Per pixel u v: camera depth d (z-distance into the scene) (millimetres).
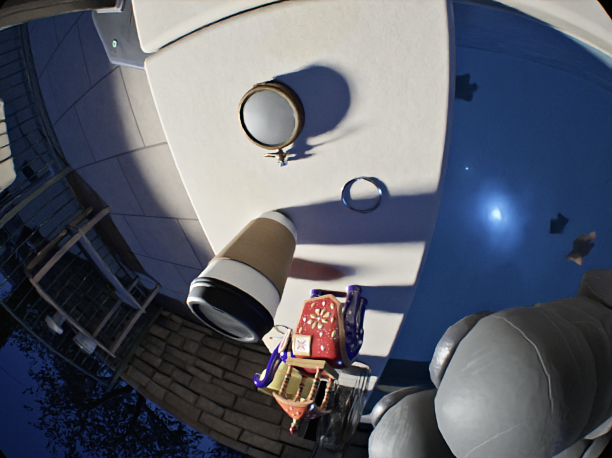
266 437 1288
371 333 305
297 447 1239
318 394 491
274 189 199
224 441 1238
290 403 166
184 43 133
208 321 164
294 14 107
